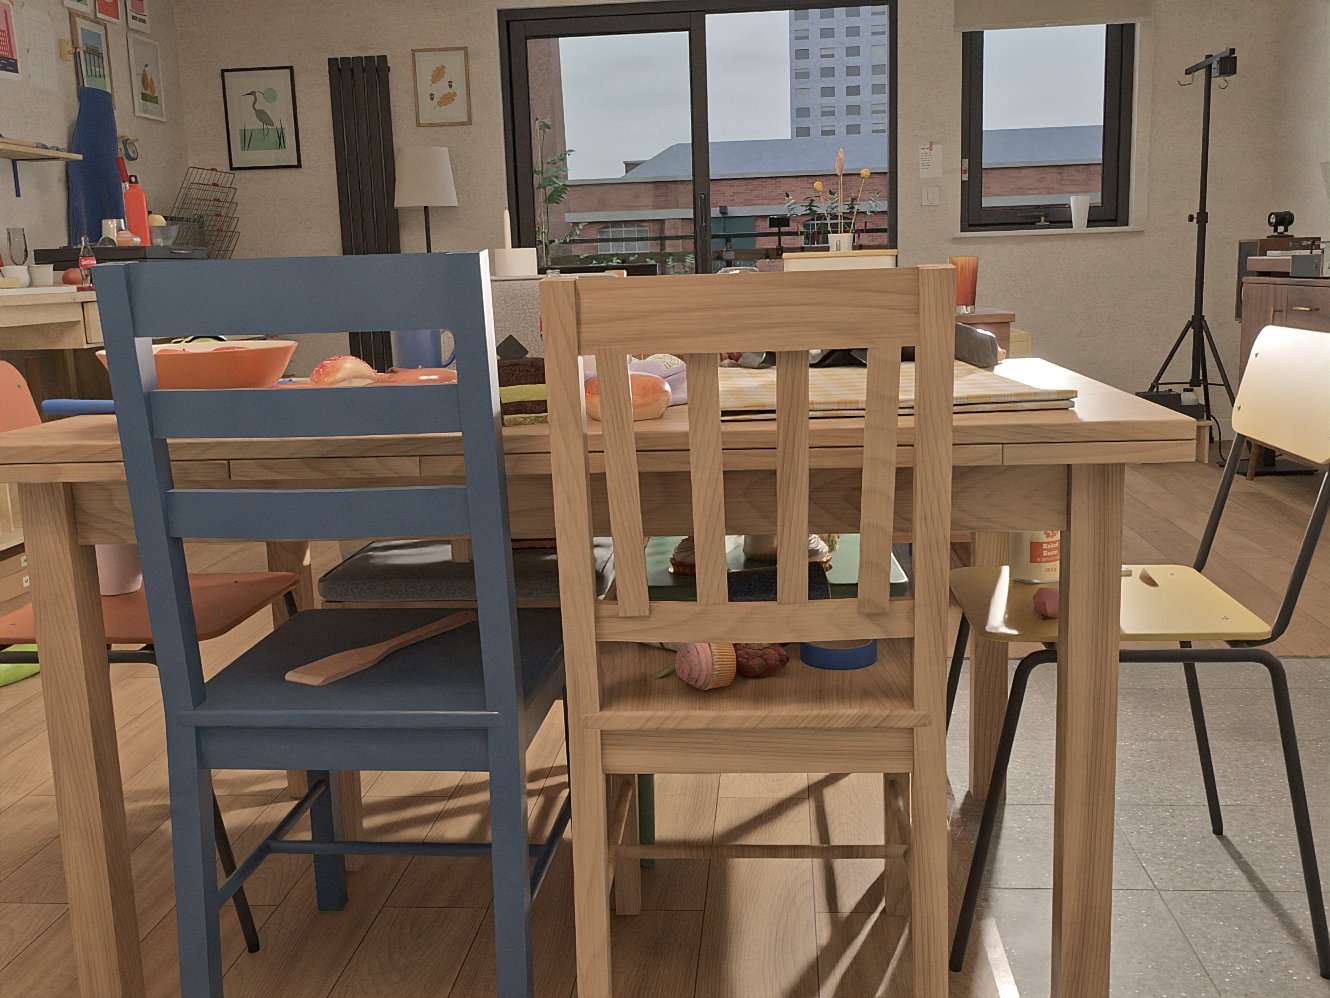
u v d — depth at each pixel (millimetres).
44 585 1569
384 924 1895
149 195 6095
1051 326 6271
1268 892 1904
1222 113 6031
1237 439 1933
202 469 1481
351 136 6324
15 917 1955
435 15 6264
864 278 1264
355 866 2064
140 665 3210
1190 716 2621
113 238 4983
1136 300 6215
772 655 1492
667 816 2230
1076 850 1514
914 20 6076
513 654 1409
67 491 1554
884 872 1887
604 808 1439
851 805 2250
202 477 1482
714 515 1340
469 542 1559
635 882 1886
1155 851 2042
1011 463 1398
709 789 2338
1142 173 6109
